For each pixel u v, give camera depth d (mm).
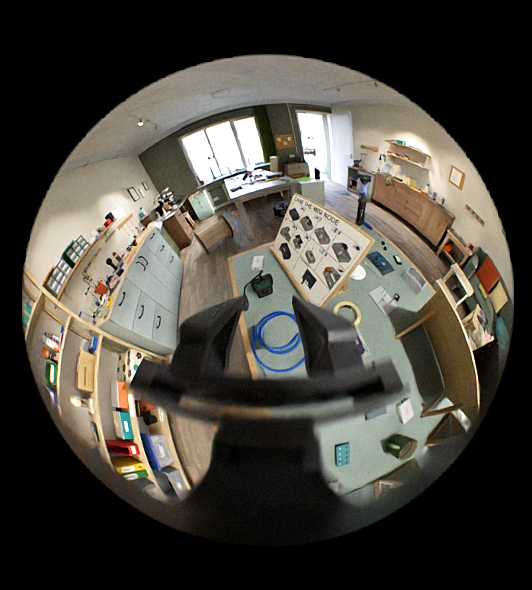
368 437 248
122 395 618
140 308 997
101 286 772
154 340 1054
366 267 579
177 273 1852
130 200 1375
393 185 1416
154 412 905
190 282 1910
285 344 488
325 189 2902
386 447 194
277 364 457
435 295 214
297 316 130
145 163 1505
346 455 225
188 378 56
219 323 88
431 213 989
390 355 371
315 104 1086
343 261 385
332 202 2412
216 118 1276
